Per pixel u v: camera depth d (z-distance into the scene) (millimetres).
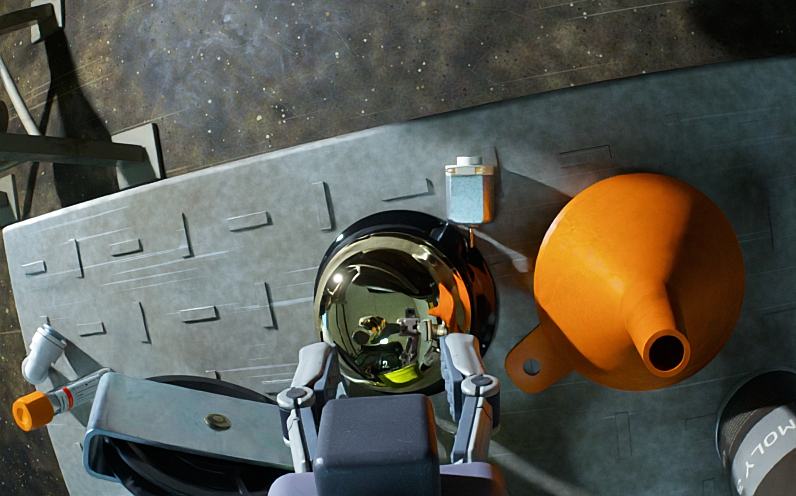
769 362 259
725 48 685
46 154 766
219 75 873
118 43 917
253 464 266
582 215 258
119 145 870
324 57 827
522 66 758
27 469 1101
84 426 376
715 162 258
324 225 311
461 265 283
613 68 728
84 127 952
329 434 125
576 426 289
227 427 281
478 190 274
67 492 1070
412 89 800
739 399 251
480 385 200
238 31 857
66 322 369
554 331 269
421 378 267
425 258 268
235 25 857
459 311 269
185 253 336
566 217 265
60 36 952
